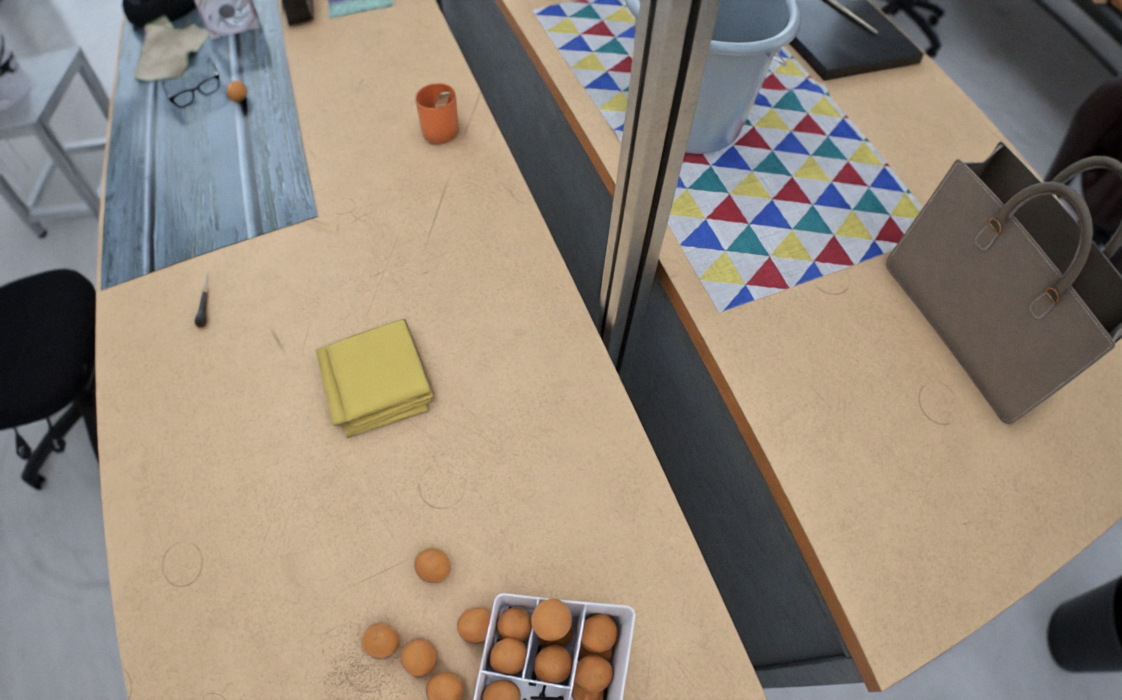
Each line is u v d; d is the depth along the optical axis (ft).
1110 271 2.423
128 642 2.793
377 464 3.313
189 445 3.338
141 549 3.038
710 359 3.154
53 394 4.406
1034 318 2.561
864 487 2.782
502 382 3.552
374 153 4.408
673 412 4.175
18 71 5.728
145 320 3.734
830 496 2.765
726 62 3.088
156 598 2.917
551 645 2.643
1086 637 4.349
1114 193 5.513
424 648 2.726
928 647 2.410
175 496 3.191
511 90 5.562
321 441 3.370
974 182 2.655
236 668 2.773
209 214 4.141
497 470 3.306
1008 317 2.705
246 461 3.303
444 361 3.613
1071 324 2.384
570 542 3.125
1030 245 2.478
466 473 3.297
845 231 3.513
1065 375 2.482
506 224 4.091
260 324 3.724
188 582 2.969
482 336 3.693
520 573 3.047
